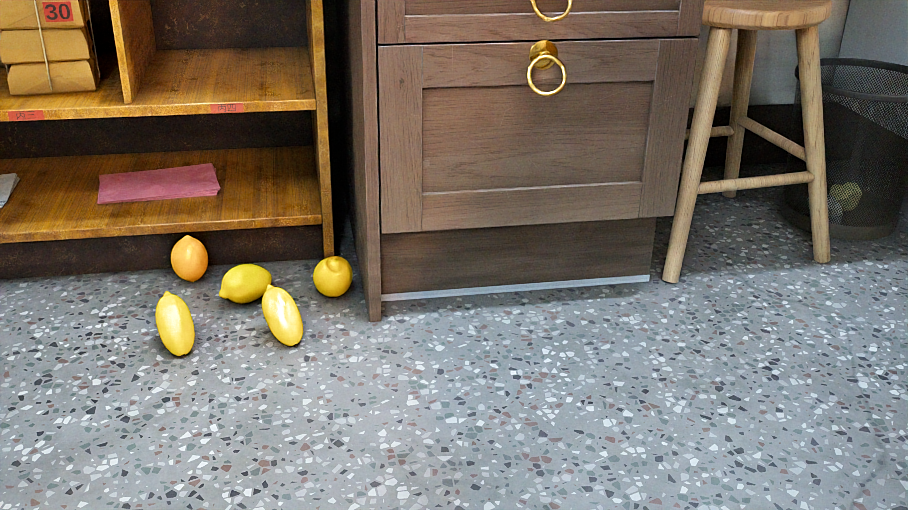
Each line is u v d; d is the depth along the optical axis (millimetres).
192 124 1749
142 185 1590
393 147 1266
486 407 1198
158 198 1553
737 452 1125
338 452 1109
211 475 1067
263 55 1653
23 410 1172
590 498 1045
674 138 1342
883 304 1471
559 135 1314
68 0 1361
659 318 1416
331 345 1327
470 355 1310
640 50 1270
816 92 1494
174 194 1559
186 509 1015
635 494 1052
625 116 1320
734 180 1508
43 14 1359
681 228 1494
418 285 1449
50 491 1037
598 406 1205
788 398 1230
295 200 1561
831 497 1055
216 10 1662
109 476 1062
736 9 1381
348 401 1204
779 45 1922
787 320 1419
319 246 1567
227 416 1170
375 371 1269
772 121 2000
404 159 1277
